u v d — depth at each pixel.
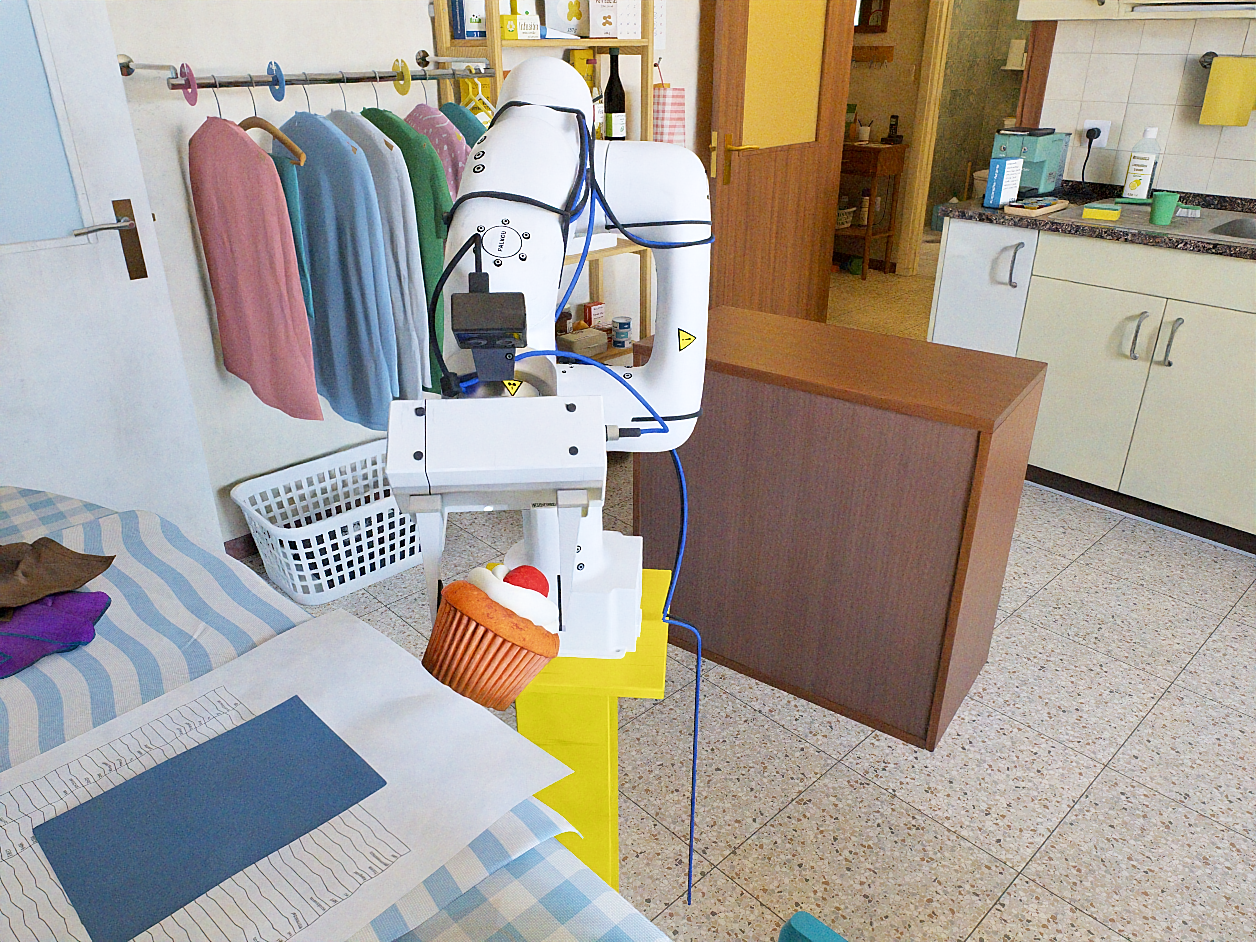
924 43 5.373
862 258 5.932
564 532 0.563
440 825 0.677
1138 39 2.988
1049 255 2.830
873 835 1.784
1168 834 1.784
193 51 2.233
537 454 0.562
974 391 1.787
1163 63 2.957
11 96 1.882
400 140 2.216
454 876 0.638
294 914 0.609
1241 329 2.516
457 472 0.557
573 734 0.978
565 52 2.975
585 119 0.702
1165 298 2.632
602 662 0.908
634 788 1.897
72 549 1.047
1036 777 1.922
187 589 0.970
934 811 1.839
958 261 3.050
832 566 1.976
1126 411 2.801
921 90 5.469
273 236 1.982
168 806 0.692
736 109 3.371
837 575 1.976
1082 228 2.699
